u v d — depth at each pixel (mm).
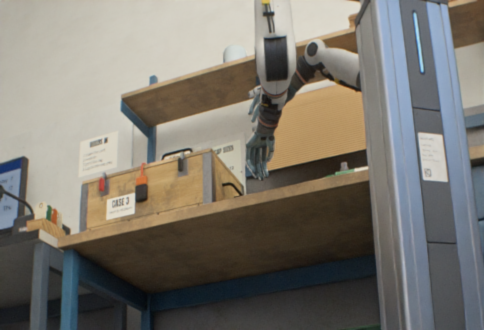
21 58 3214
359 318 2284
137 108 2605
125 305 2575
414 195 1065
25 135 3022
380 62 1130
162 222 1927
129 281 2385
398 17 1160
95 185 2127
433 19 1180
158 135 2779
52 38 3166
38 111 3074
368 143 1181
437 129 1113
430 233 1053
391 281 1064
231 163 2588
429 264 1038
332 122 2235
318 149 2229
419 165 1083
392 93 1110
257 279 2386
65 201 2832
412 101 1115
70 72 3060
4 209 2825
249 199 1844
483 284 1053
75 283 2050
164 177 2037
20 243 2112
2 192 2544
